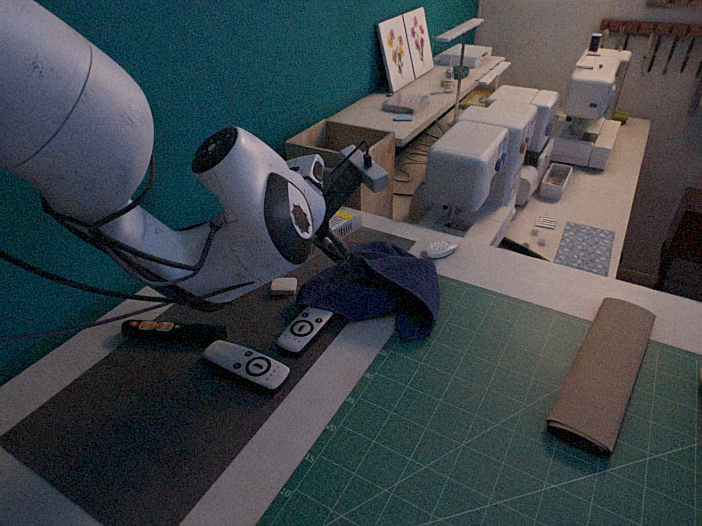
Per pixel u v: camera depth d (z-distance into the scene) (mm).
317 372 706
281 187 534
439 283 863
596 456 586
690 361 704
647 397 654
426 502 545
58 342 814
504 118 1212
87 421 645
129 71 787
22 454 607
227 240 518
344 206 1150
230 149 520
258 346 750
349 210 1087
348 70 1366
